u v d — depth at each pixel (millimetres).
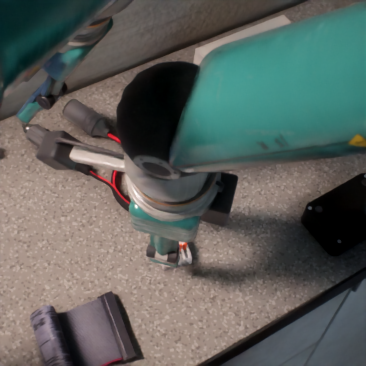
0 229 765
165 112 452
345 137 356
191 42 947
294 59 360
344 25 343
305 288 763
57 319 694
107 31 586
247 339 725
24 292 728
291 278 768
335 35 344
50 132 599
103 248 765
